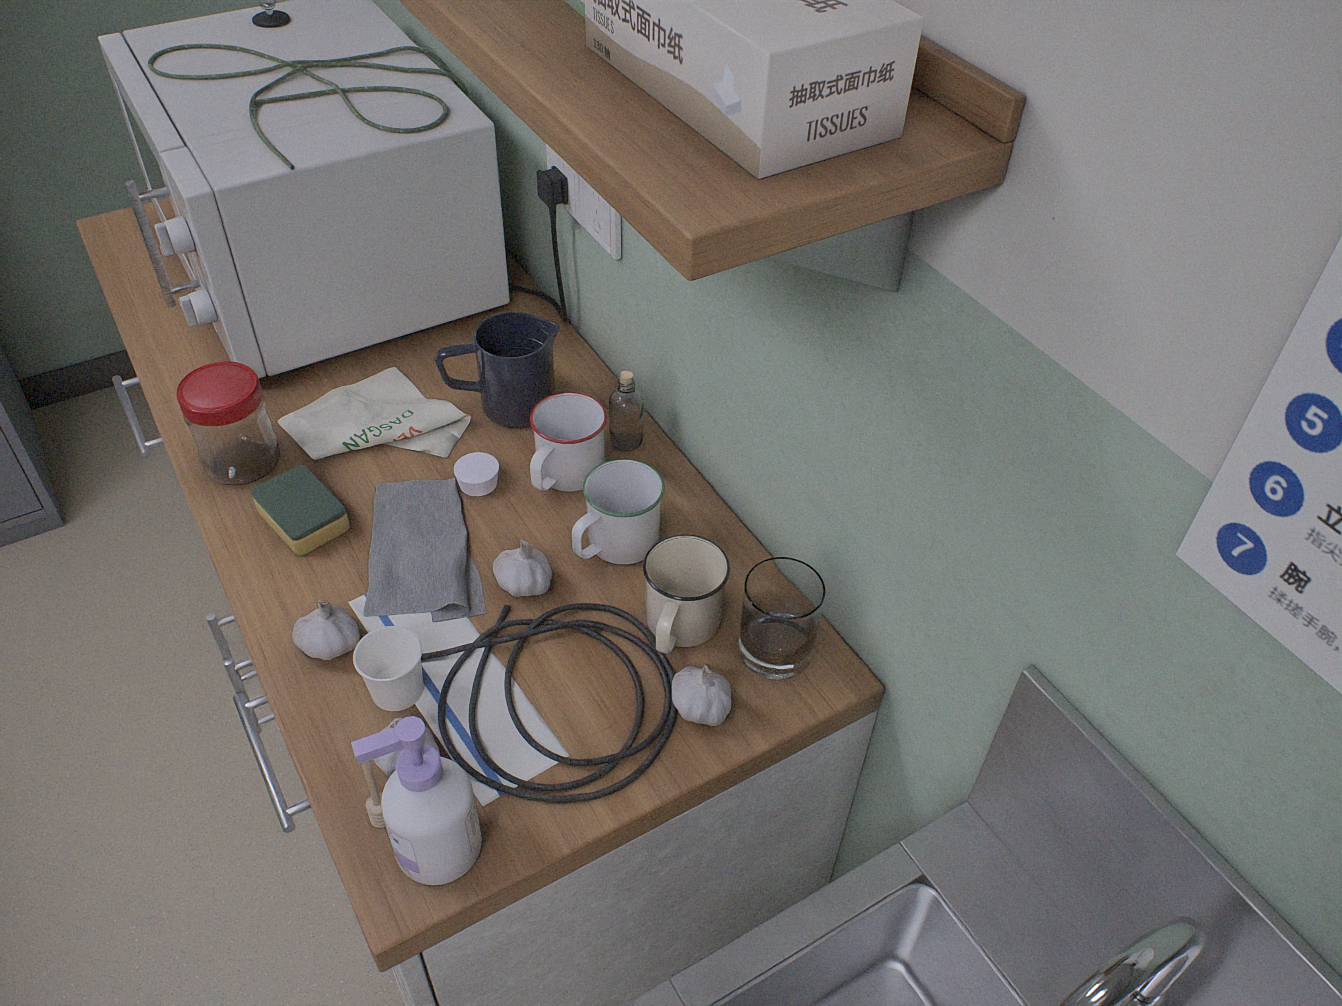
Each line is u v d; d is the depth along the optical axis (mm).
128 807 1888
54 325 2507
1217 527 657
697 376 1204
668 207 621
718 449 1222
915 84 736
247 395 1174
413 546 1179
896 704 1076
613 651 1092
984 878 950
